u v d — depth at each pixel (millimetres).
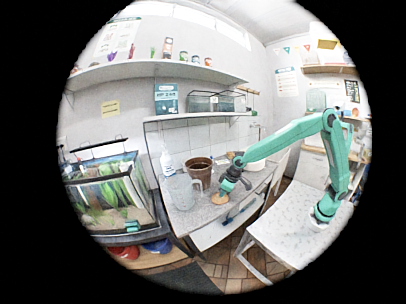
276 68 1357
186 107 714
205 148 869
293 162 1450
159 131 561
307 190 425
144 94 513
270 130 1685
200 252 357
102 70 199
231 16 720
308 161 893
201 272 297
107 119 381
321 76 728
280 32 827
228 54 853
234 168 336
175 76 585
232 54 885
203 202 408
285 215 322
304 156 943
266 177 559
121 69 285
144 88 503
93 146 222
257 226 312
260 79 1282
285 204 393
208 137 870
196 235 492
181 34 522
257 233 275
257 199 824
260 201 789
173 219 296
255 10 512
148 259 270
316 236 119
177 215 321
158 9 304
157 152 627
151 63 350
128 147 500
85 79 151
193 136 782
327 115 148
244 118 1131
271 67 1432
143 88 499
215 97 642
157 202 491
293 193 452
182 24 484
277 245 183
